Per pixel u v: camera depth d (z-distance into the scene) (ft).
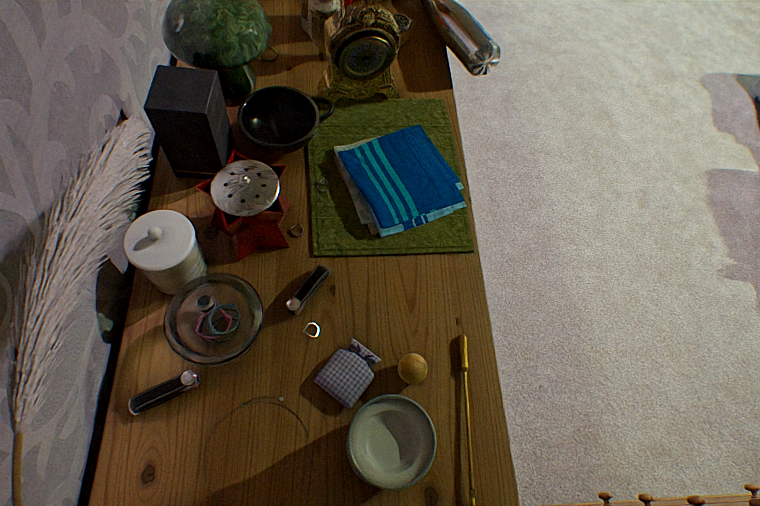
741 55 8.386
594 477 4.914
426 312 2.274
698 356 5.665
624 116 7.376
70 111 1.769
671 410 5.327
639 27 8.438
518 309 5.686
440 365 2.165
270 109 2.629
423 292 2.319
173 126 2.106
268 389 2.035
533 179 6.608
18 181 1.470
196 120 2.068
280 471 1.897
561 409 5.197
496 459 2.007
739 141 7.403
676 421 5.277
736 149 7.316
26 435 1.518
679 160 7.081
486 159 6.677
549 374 5.363
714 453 5.163
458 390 2.122
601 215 6.457
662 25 8.537
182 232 1.969
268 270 2.283
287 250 2.341
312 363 2.106
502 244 6.073
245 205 2.024
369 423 1.720
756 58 8.392
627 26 8.413
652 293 5.989
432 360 2.171
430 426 1.698
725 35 8.601
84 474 1.887
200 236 2.324
